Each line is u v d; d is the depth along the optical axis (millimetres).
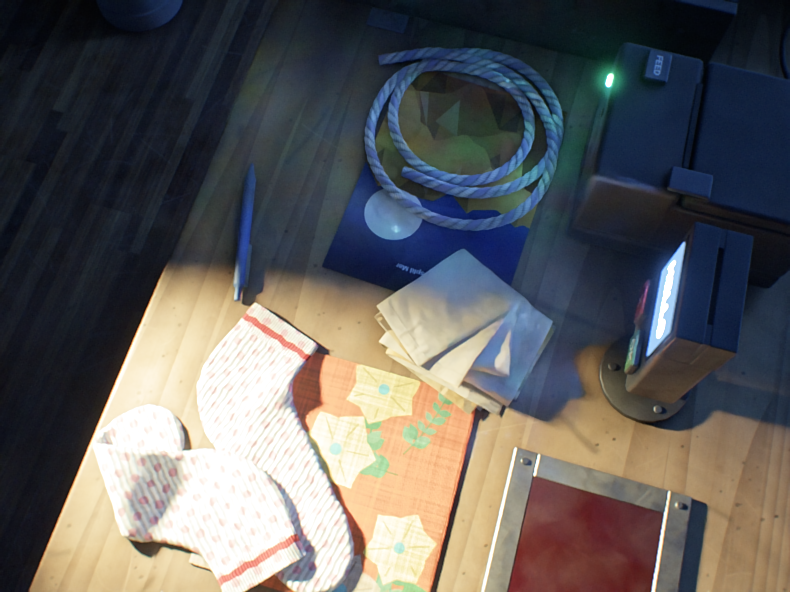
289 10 891
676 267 594
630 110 710
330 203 807
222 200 807
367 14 890
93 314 1775
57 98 1971
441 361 730
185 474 705
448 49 851
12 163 1906
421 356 730
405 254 787
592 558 687
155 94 1979
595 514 700
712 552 693
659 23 799
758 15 896
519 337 747
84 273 1809
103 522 696
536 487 707
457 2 849
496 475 714
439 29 884
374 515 699
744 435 729
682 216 705
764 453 724
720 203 679
